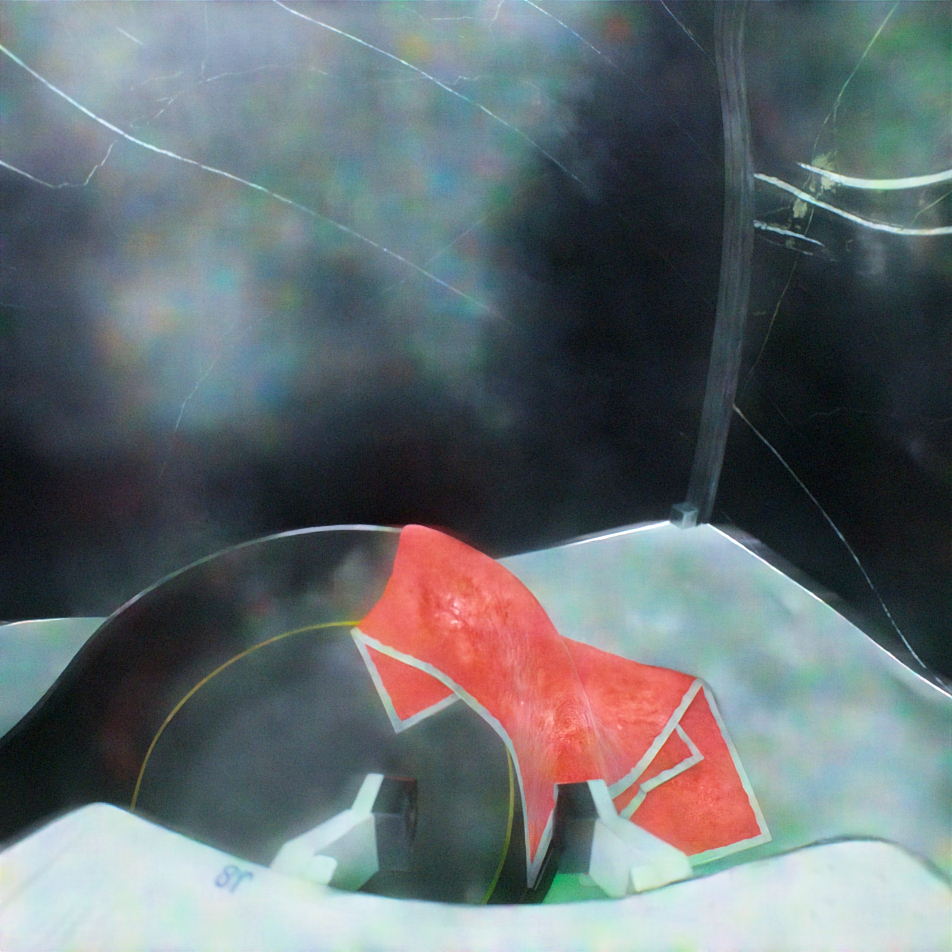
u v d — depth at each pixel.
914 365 0.230
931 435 0.222
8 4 0.169
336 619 0.341
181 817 0.164
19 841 0.119
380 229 0.300
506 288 0.352
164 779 0.183
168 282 0.255
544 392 0.400
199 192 0.241
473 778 0.218
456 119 0.288
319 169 0.269
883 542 0.279
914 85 0.208
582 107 0.314
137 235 0.231
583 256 0.366
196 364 0.284
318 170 0.269
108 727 0.175
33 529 0.255
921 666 0.231
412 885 0.159
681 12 0.294
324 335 0.313
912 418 0.239
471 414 0.381
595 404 0.427
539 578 0.418
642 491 0.496
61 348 0.229
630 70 0.311
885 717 0.206
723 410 0.462
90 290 0.227
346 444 0.349
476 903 0.152
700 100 0.344
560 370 0.398
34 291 0.205
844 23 0.234
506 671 0.256
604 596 0.389
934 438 0.220
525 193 0.328
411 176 0.294
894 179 0.217
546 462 0.429
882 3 0.220
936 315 0.207
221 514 0.329
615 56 0.302
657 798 0.201
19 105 0.176
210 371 0.290
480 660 0.280
